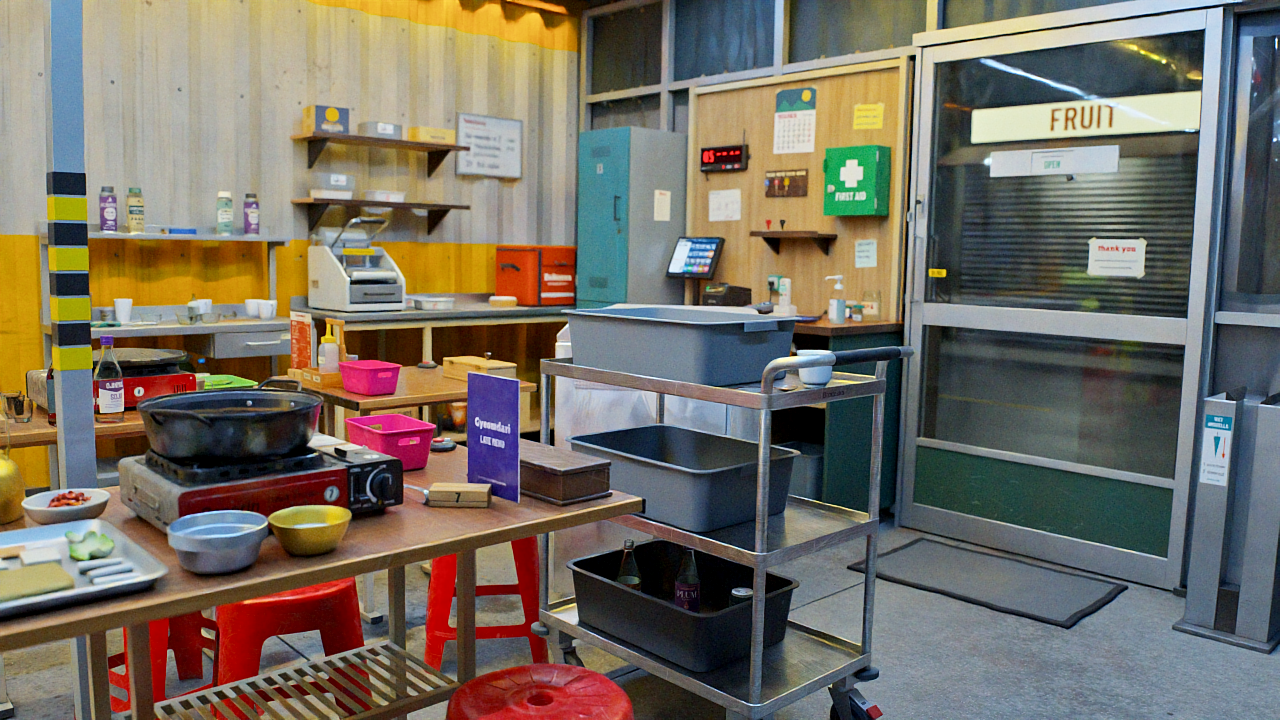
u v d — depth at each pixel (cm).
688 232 505.1
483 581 342.7
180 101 417.3
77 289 188.9
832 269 444.1
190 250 426.6
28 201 381.0
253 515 134.2
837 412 392.7
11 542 133.8
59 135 184.1
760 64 477.4
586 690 157.7
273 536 143.8
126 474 150.9
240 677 192.3
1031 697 257.3
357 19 470.4
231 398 164.2
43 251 381.0
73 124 185.6
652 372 225.4
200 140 428.0
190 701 161.2
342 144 472.6
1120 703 253.5
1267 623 289.2
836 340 387.6
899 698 256.4
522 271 507.6
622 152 479.0
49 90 183.2
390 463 157.0
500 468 165.6
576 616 254.5
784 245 463.5
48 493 148.5
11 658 264.7
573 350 245.0
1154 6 330.9
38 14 375.6
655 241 495.2
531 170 551.6
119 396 231.0
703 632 218.6
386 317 439.4
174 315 421.9
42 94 379.7
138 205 394.3
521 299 509.6
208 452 140.5
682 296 512.5
